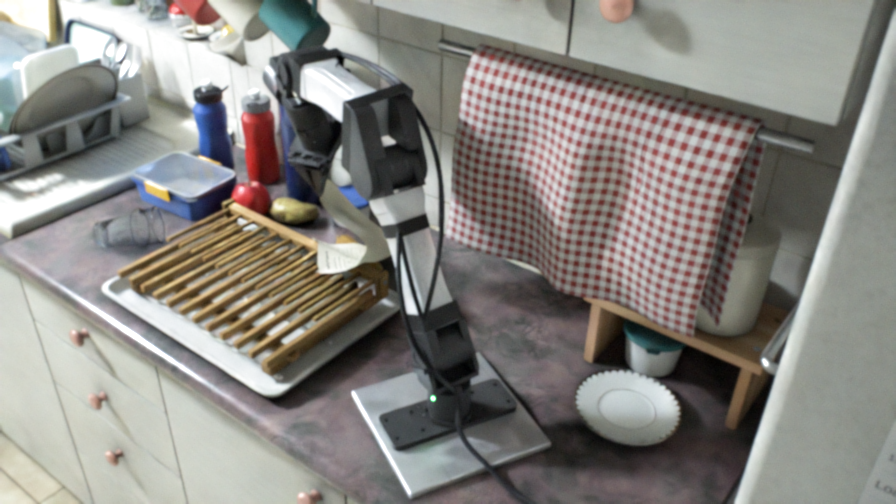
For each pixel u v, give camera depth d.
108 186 1.745
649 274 1.039
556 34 0.929
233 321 1.328
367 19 1.535
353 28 1.569
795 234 1.196
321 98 1.181
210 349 1.330
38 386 1.883
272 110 1.832
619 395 1.250
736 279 1.119
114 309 1.420
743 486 0.576
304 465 1.163
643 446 1.176
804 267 1.210
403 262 1.093
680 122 0.933
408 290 1.133
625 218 1.038
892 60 0.398
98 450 1.813
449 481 1.104
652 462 1.151
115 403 1.615
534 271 1.543
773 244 1.101
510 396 1.227
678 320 1.048
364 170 1.085
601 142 0.994
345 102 1.074
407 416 1.187
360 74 1.610
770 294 1.264
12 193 1.715
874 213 0.434
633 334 1.276
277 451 1.261
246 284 1.391
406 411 1.196
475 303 1.456
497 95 1.061
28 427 2.089
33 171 1.799
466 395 1.156
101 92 1.851
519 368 1.312
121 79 1.927
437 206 1.637
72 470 2.010
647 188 0.990
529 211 1.131
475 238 1.196
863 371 0.477
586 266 1.098
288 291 1.376
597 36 0.899
